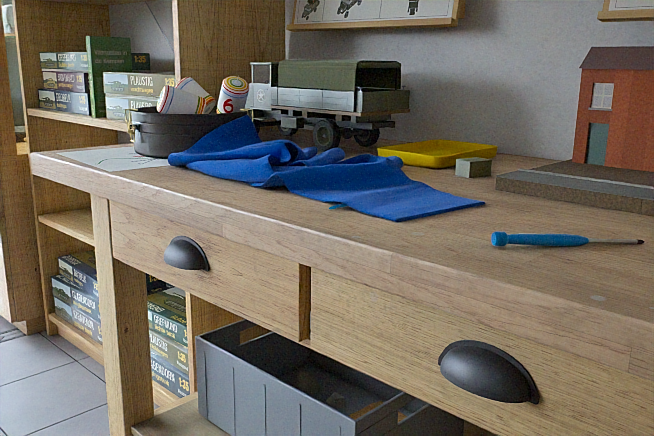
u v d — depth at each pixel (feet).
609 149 3.018
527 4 3.606
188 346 4.897
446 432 3.579
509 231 2.080
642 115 2.889
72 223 6.373
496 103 3.846
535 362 1.769
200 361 3.815
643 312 1.418
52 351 6.649
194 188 2.703
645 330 1.362
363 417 2.971
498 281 1.609
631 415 1.602
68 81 5.929
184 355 5.168
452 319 1.947
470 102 3.971
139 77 4.964
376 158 2.812
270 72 4.047
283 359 4.385
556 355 1.720
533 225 2.160
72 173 3.289
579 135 3.108
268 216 2.239
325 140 3.809
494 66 3.814
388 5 4.053
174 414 3.983
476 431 3.840
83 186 3.221
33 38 6.334
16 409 5.551
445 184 2.858
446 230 2.083
